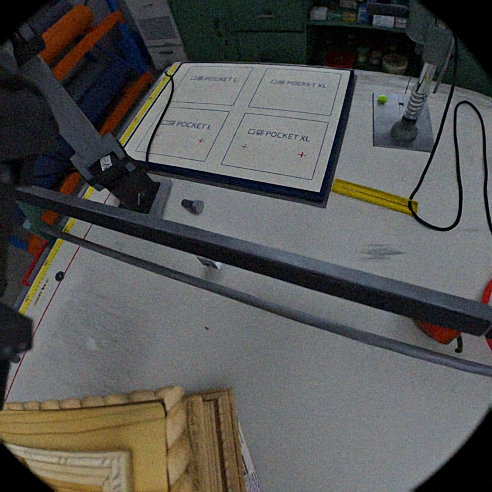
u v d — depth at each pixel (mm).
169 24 1915
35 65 341
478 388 364
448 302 271
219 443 337
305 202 566
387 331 436
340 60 1803
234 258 348
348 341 443
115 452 220
